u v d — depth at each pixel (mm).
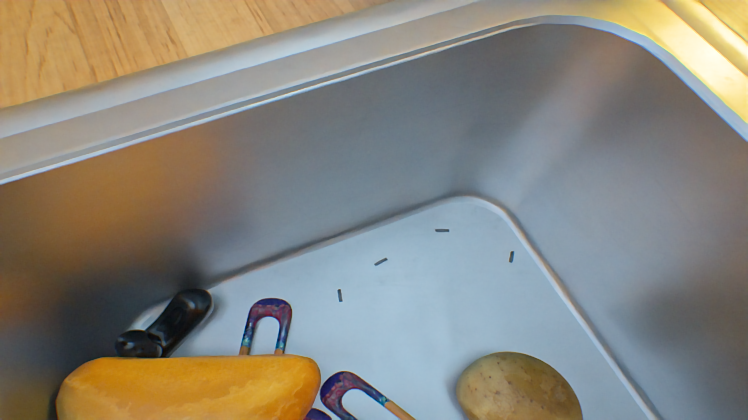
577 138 271
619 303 308
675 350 278
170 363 269
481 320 359
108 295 308
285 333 345
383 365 344
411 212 397
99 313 317
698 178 208
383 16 201
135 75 186
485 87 246
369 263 379
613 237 283
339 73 190
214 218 265
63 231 216
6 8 207
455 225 394
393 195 347
